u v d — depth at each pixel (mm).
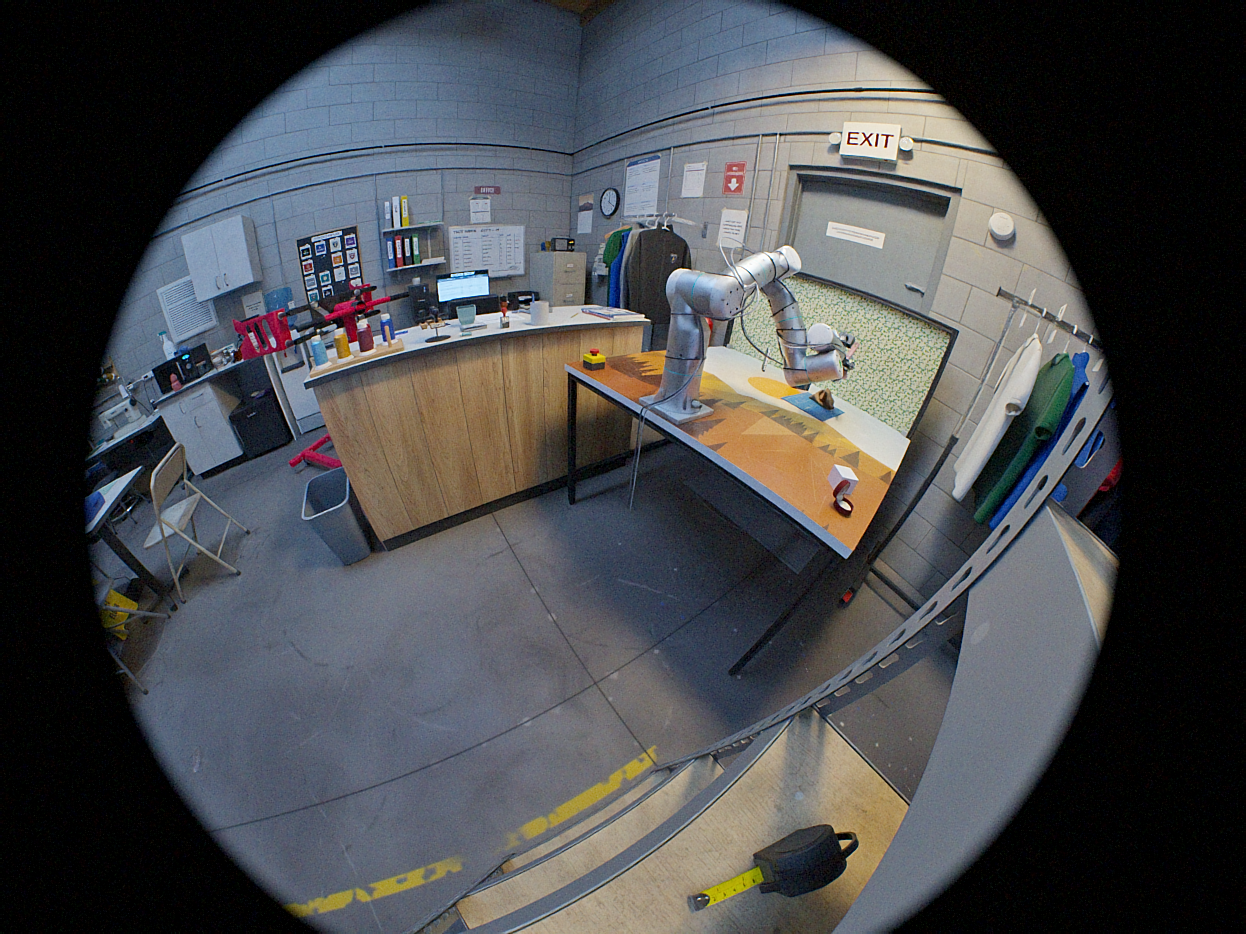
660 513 1835
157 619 750
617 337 1539
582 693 1062
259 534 1396
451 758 818
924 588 1368
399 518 1399
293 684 851
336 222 1747
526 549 1571
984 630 81
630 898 149
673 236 1830
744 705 1028
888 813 171
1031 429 539
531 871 339
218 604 980
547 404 1548
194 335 1353
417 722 889
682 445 963
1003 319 666
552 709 1006
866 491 775
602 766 861
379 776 706
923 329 928
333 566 1338
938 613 138
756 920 121
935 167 579
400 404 1125
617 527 1729
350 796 619
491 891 297
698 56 1016
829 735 257
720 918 128
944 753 55
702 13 742
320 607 1151
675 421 953
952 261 760
